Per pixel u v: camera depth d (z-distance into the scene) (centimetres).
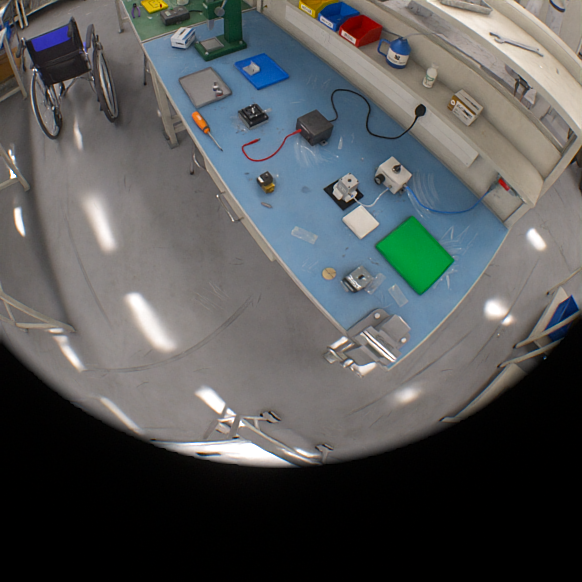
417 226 87.4
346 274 76.1
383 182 99.8
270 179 93.5
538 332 56.9
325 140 113.7
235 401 78.4
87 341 85.7
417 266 76.4
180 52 148.2
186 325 115.8
